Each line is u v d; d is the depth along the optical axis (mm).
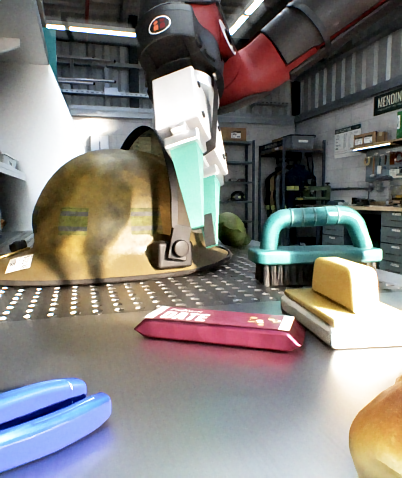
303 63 579
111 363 271
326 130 6770
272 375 251
